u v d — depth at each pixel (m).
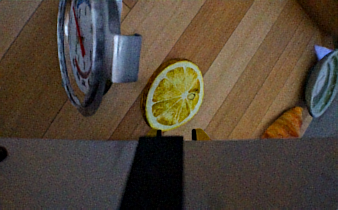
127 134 0.168
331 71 0.325
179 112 0.184
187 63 0.170
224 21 0.183
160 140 0.059
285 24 0.233
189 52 0.174
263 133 0.286
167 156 0.053
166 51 0.162
